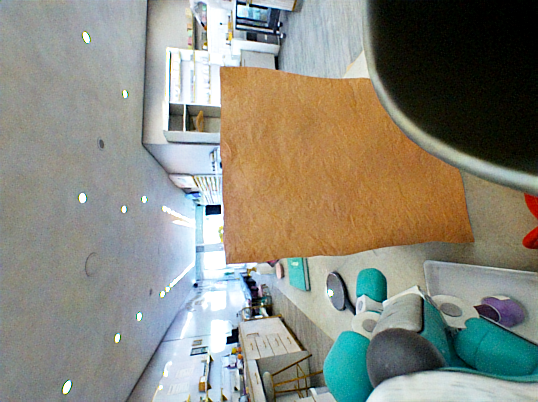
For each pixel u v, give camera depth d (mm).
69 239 1881
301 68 2941
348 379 78
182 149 4003
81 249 2038
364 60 523
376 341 56
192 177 5759
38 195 1573
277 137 272
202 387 2930
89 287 2146
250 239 234
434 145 59
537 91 75
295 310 3417
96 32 2373
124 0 3109
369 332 92
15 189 1398
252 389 2245
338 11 2011
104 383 2372
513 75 80
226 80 276
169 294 5298
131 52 3317
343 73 1953
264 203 247
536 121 63
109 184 2575
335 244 254
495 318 245
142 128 3704
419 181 303
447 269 337
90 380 2128
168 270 5254
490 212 284
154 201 4284
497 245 278
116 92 2803
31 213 1512
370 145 297
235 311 5992
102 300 2370
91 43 2275
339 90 306
